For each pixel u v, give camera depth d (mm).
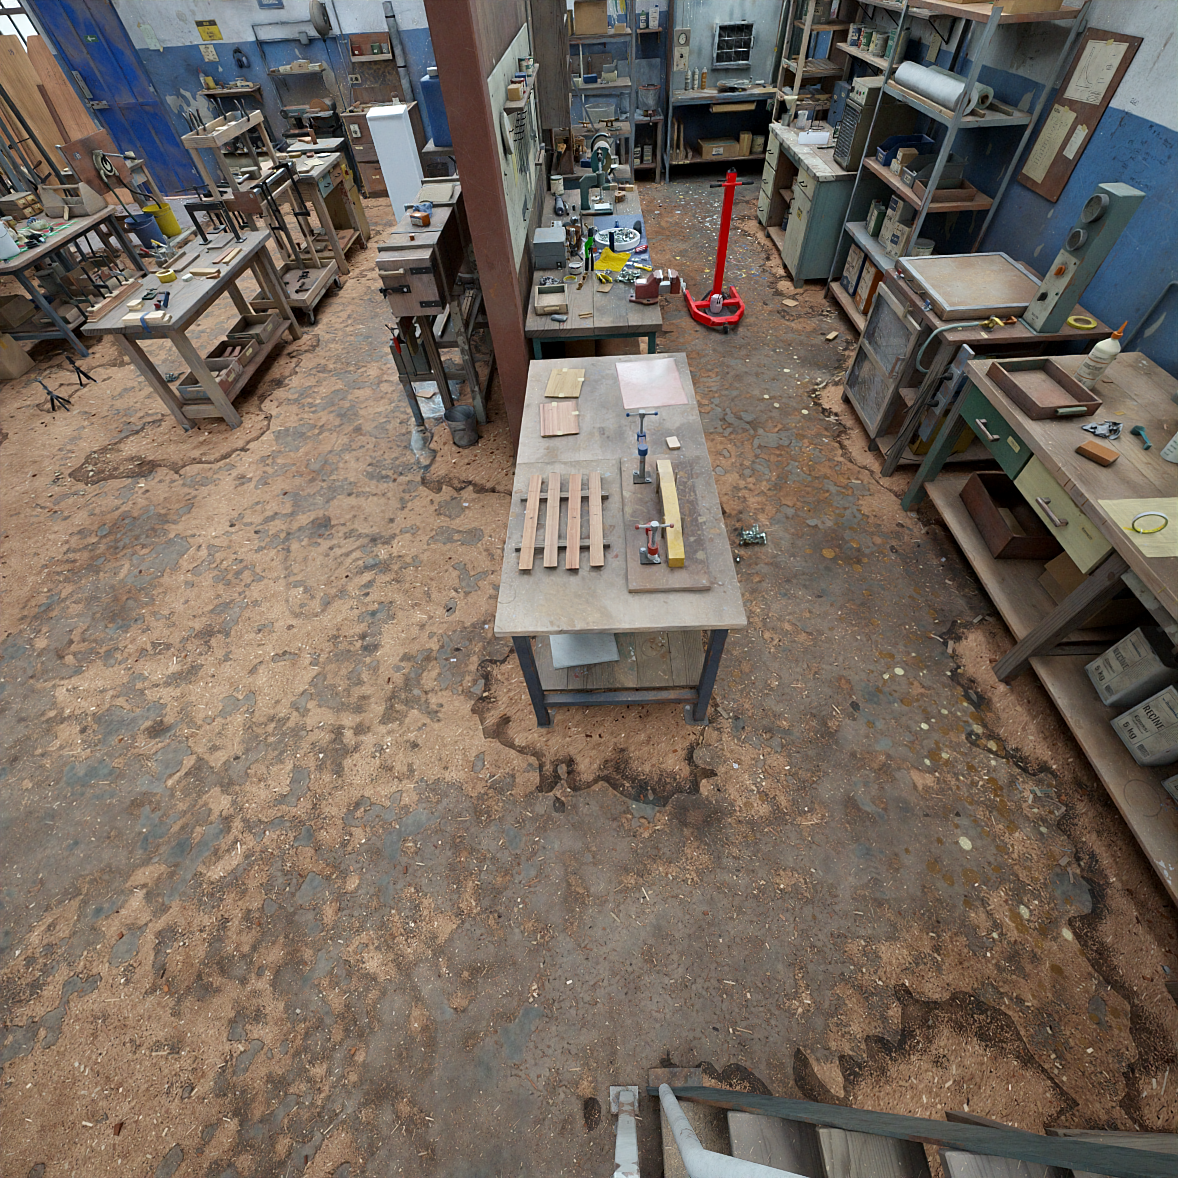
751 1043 1633
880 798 2063
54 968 1843
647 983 1738
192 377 3888
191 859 2045
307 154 5325
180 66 6624
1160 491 1843
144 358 3489
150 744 2353
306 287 5003
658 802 2094
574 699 2146
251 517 3269
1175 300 2286
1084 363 2193
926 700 2307
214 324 5012
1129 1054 1577
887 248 3819
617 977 1751
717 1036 1647
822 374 3967
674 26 5913
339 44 6485
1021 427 2124
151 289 3510
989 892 1851
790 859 1945
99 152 5095
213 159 7350
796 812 2046
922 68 3310
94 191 4819
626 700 2136
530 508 1982
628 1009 1698
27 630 2794
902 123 3971
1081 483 1887
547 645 2293
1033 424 2110
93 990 1798
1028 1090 1532
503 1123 1549
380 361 4414
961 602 2620
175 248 6368
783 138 4930
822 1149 1048
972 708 2274
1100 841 1928
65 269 5655
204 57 6561
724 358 4179
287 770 2248
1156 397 2182
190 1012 1748
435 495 3315
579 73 6688
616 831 2034
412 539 3081
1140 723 1868
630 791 2125
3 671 2638
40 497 3494
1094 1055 1579
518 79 2646
